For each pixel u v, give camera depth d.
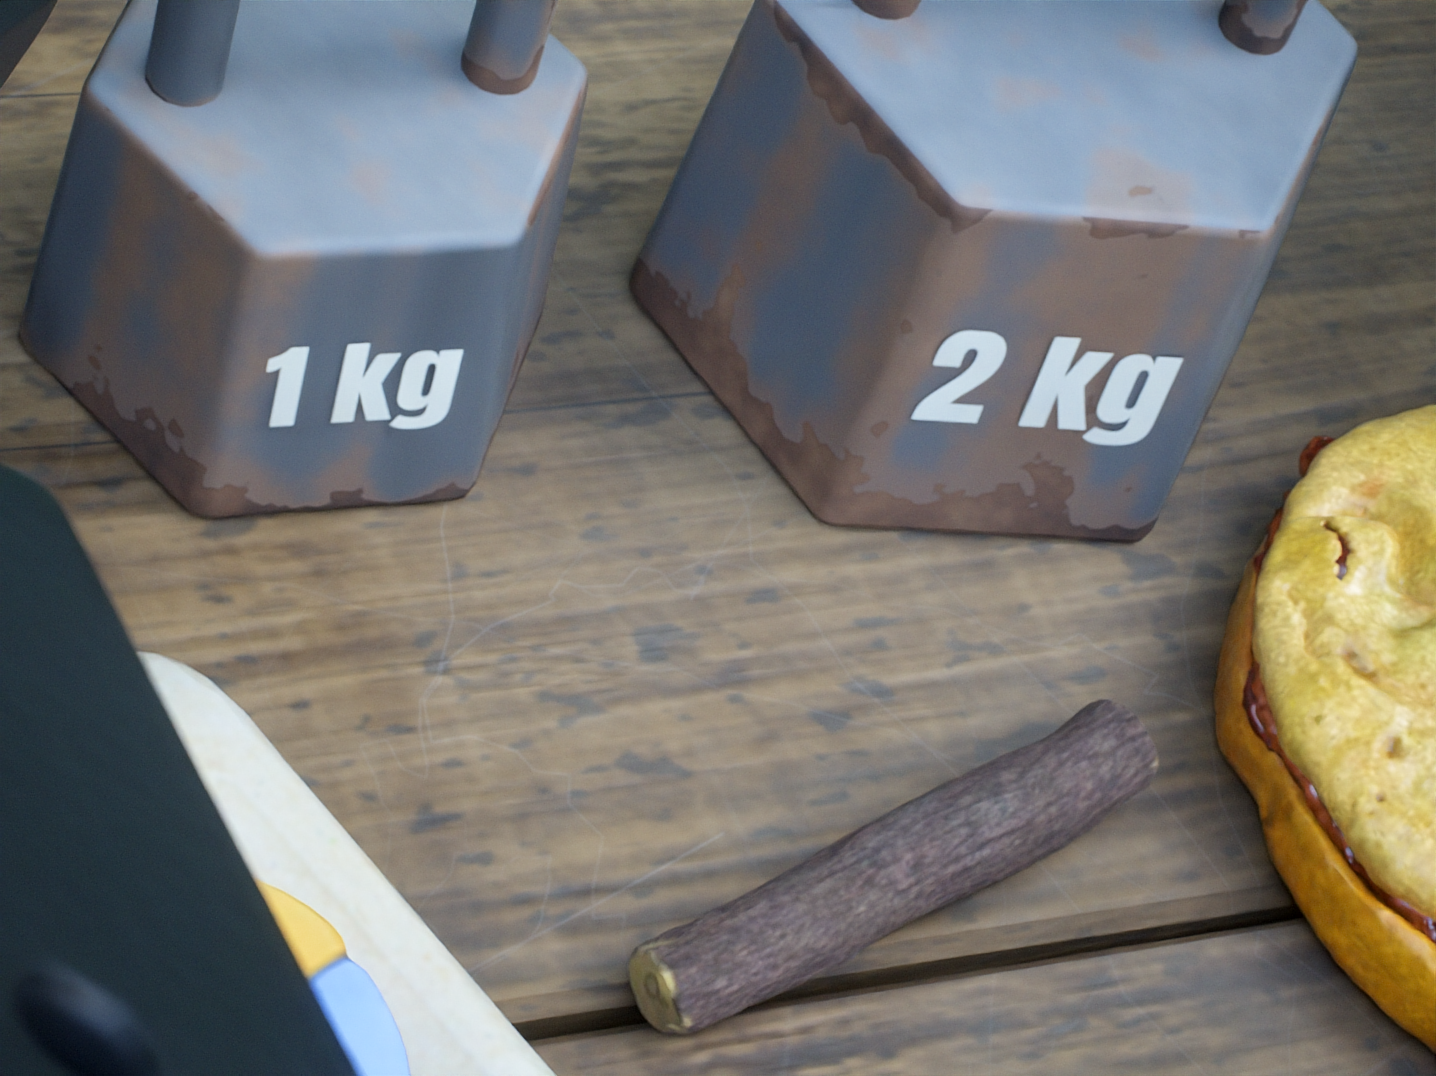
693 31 0.528
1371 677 0.458
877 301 0.456
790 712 0.461
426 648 0.454
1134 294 0.454
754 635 0.467
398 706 0.448
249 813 0.412
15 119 0.489
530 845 0.441
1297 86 0.465
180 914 0.060
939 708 0.467
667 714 0.457
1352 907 0.449
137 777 0.063
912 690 0.468
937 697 0.468
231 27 0.428
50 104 0.492
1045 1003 0.445
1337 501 0.476
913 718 0.465
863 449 0.469
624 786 0.449
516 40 0.440
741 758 0.455
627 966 0.434
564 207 0.502
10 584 0.066
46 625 0.066
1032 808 0.447
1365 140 0.548
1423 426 0.486
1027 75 0.454
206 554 0.455
